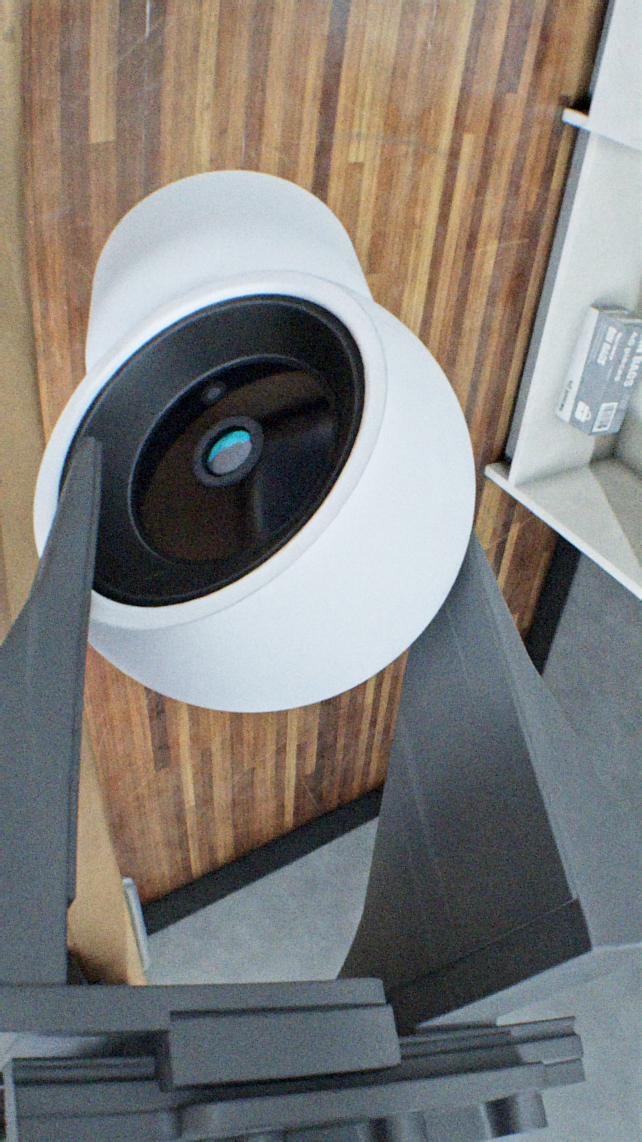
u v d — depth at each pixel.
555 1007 2.207
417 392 0.128
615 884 0.139
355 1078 0.108
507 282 1.590
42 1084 0.088
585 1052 2.133
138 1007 0.091
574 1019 0.131
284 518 0.138
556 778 0.143
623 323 1.608
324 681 0.140
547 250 1.592
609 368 1.657
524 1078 0.114
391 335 0.129
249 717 1.987
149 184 1.052
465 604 0.159
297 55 1.037
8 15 0.147
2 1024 0.083
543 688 0.152
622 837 0.145
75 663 0.107
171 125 1.009
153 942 2.155
